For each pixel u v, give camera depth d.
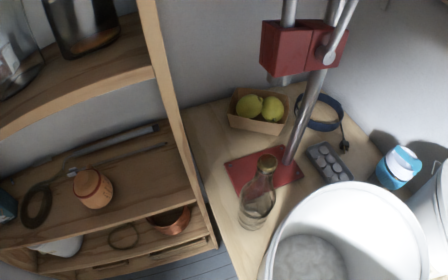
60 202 0.499
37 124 0.494
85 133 0.612
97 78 0.206
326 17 0.238
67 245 0.672
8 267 0.456
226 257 1.177
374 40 0.463
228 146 0.596
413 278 0.180
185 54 0.552
